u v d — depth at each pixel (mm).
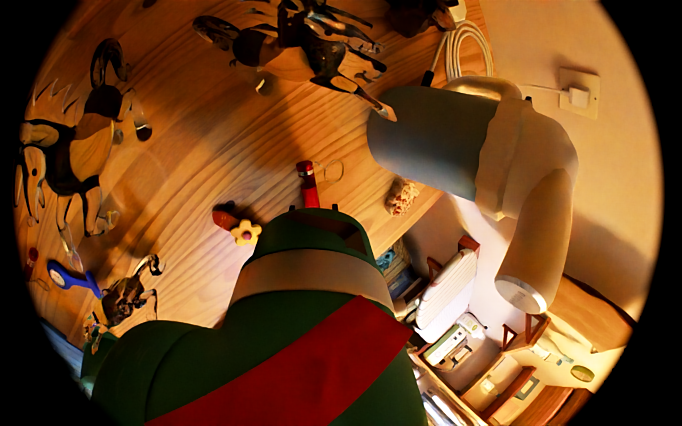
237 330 51
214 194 162
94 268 108
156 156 125
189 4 87
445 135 136
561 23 116
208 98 131
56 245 73
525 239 74
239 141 157
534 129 86
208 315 202
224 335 51
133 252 134
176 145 131
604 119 138
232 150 157
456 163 133
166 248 153
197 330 53
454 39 214
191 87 120
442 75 233
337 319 52
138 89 97
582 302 224
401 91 182
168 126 122
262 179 179
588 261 269
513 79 279
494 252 692
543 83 224
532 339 496
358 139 211
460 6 180
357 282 70
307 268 70
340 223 95
